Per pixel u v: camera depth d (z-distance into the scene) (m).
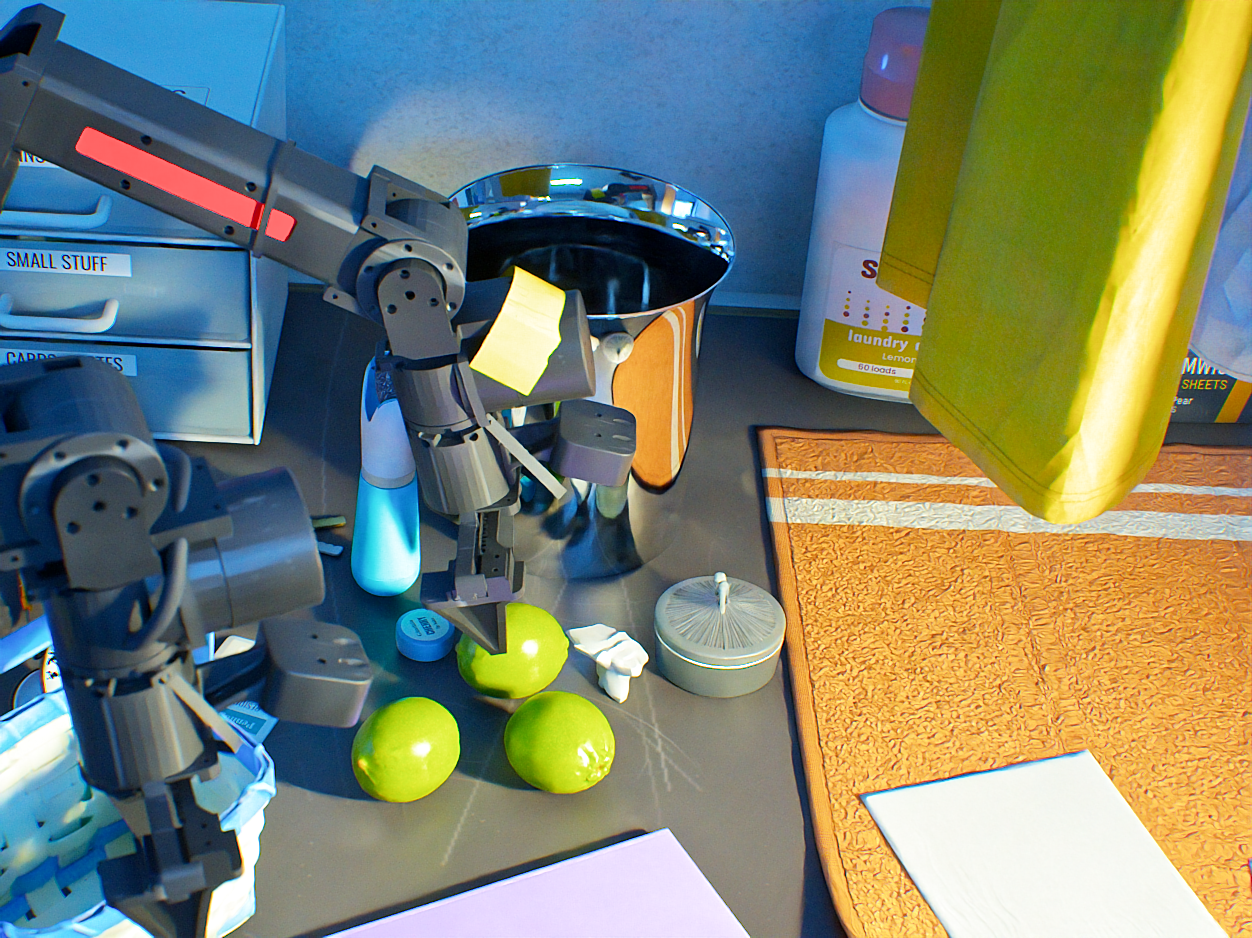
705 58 1.850
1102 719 1.554
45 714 1.336
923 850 1.442
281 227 1.315
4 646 1.192
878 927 1.382
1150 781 1.508
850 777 1.493
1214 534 1.730
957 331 1.272
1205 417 1.852
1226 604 1.662
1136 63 1.092
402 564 1.590
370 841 1.424
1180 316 1.217
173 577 0.999
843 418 1.828
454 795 1.461
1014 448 1.261
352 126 1.882
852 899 1.400
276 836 1.423
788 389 1.856
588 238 1.681
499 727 1.515
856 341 1.816
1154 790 1.501
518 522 1.621
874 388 1.836
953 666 1.589
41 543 0.971
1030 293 1.213
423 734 1.419
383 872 1.404
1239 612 1.657
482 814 1.449
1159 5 1.066
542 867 1.416
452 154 1.896
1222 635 1.634
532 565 1.639
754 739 1.521
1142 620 1.642
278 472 1.042
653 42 1.842
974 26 1.306
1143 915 1.409
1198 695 1.580
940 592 1.652
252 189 1.303
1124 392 1.211
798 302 1.963
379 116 1.877
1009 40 1.170
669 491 1.643
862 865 1.428
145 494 0.977
